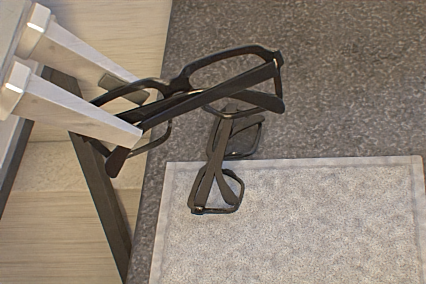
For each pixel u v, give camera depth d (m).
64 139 1.457
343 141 0.908
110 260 1.518
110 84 0.605
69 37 0.593
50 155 1.440
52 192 1.394
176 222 0.864
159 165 0.920
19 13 0.559
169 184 0.896
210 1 1.079
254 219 0.854
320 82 0.966
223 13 1.062
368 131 0.912
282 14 1.046
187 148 0.930
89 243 1.488
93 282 1.569
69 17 1.273
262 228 0.846
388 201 0.847
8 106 0.556
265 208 0.861
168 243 0.849
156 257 0.841
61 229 1.467
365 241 0.821
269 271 0.814
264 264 0.820
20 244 1.504
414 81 0.948
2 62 0.533
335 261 0.812
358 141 0.905
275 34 1.025
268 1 1.064
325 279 0.801
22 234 1.484
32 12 0.582
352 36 1.006
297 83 0.970
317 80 0.969
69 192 1.390
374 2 1.037
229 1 1.074
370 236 0.824
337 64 0.980
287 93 0.962
